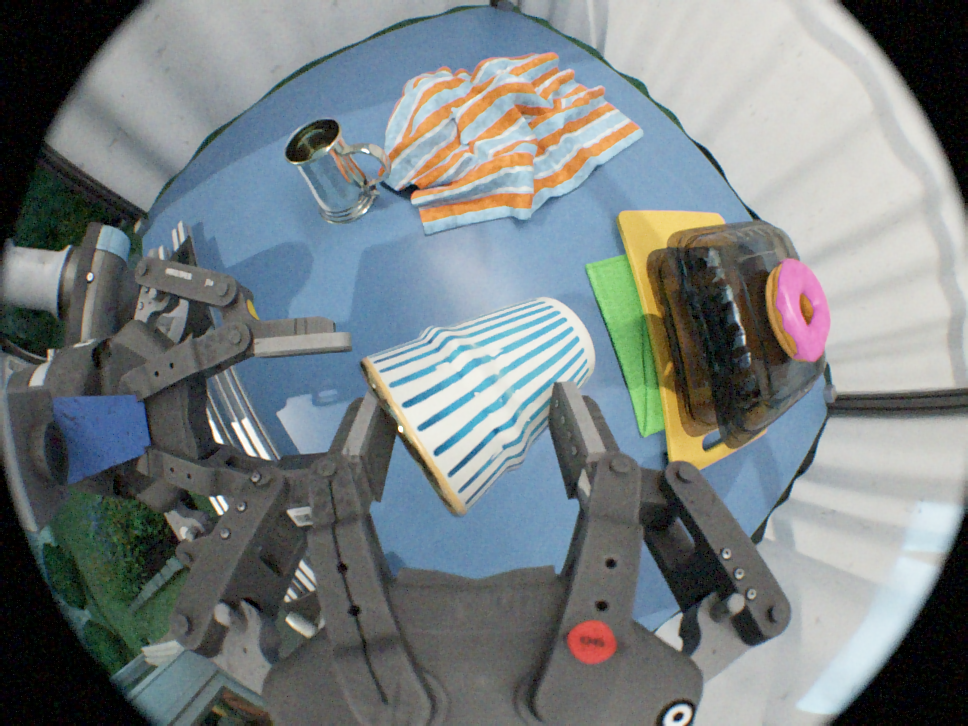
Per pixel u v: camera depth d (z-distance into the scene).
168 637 0.476
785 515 0.338
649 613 0.346
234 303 0.093
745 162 0.352
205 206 0.349
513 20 0.423
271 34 0.246
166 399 0.076
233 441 0.322
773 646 0.156
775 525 0.348
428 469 0.091
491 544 0.344
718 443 0.373
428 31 0.405
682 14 0.213
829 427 0.382
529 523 0.349
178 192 0.346
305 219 0.359
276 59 0.316
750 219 0.411
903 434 0.162
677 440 0.340
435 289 0.363
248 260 0.350
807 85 0.133
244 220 0.353
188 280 0.079
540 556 0.346
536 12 0.416
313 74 0.382
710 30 0.198
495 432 0.105
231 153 0.359
